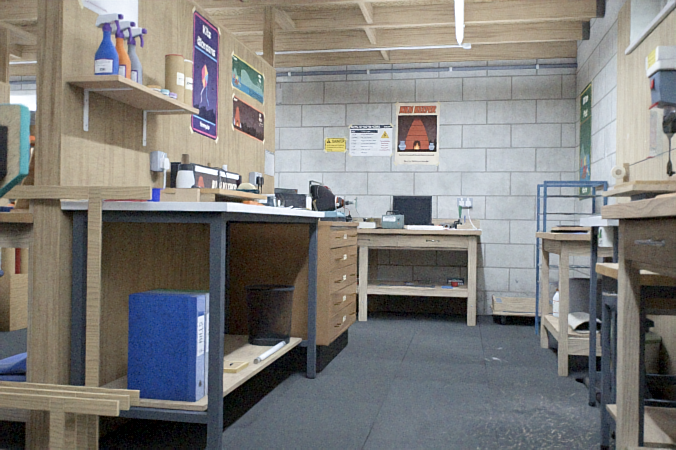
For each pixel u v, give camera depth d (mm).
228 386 2450
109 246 2530
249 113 4149
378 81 6345
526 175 6074
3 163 889
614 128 4439
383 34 5701
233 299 3723
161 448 2396
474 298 5461
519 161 6086
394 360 4015
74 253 2237
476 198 6160
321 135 6449
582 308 4243
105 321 2509
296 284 3653
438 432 2627
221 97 3672
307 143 6476
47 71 2228
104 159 2487
